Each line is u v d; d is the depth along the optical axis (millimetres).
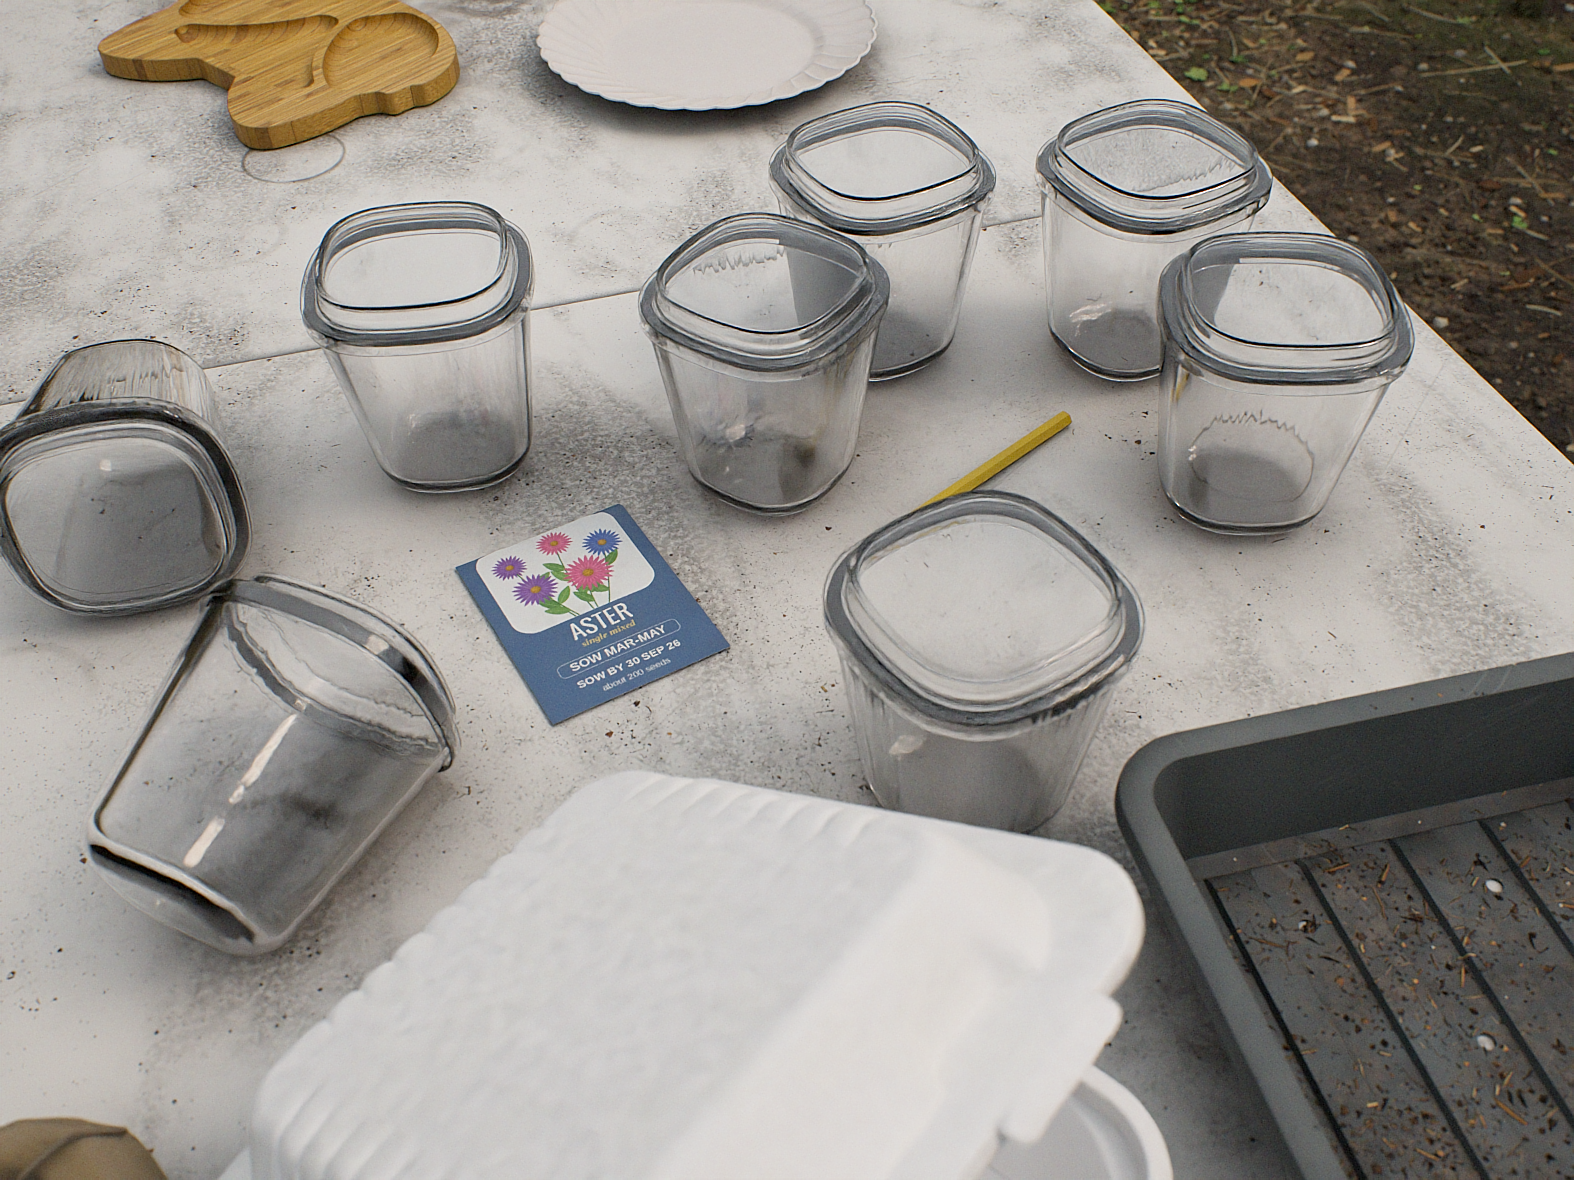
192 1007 518
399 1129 350
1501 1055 493
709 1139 305
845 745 592
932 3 1064
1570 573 650
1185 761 518
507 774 586
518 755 592
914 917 341
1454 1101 480
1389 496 688
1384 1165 466
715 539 678
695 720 603
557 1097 334
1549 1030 496
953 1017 341
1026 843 394
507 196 893
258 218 881
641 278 828
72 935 540
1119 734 593
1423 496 687
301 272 840
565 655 626
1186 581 652
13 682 626
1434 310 2051
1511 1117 479
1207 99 2476
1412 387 744
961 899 348
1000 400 745
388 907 544
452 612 649
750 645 631
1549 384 1929
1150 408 737
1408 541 666
